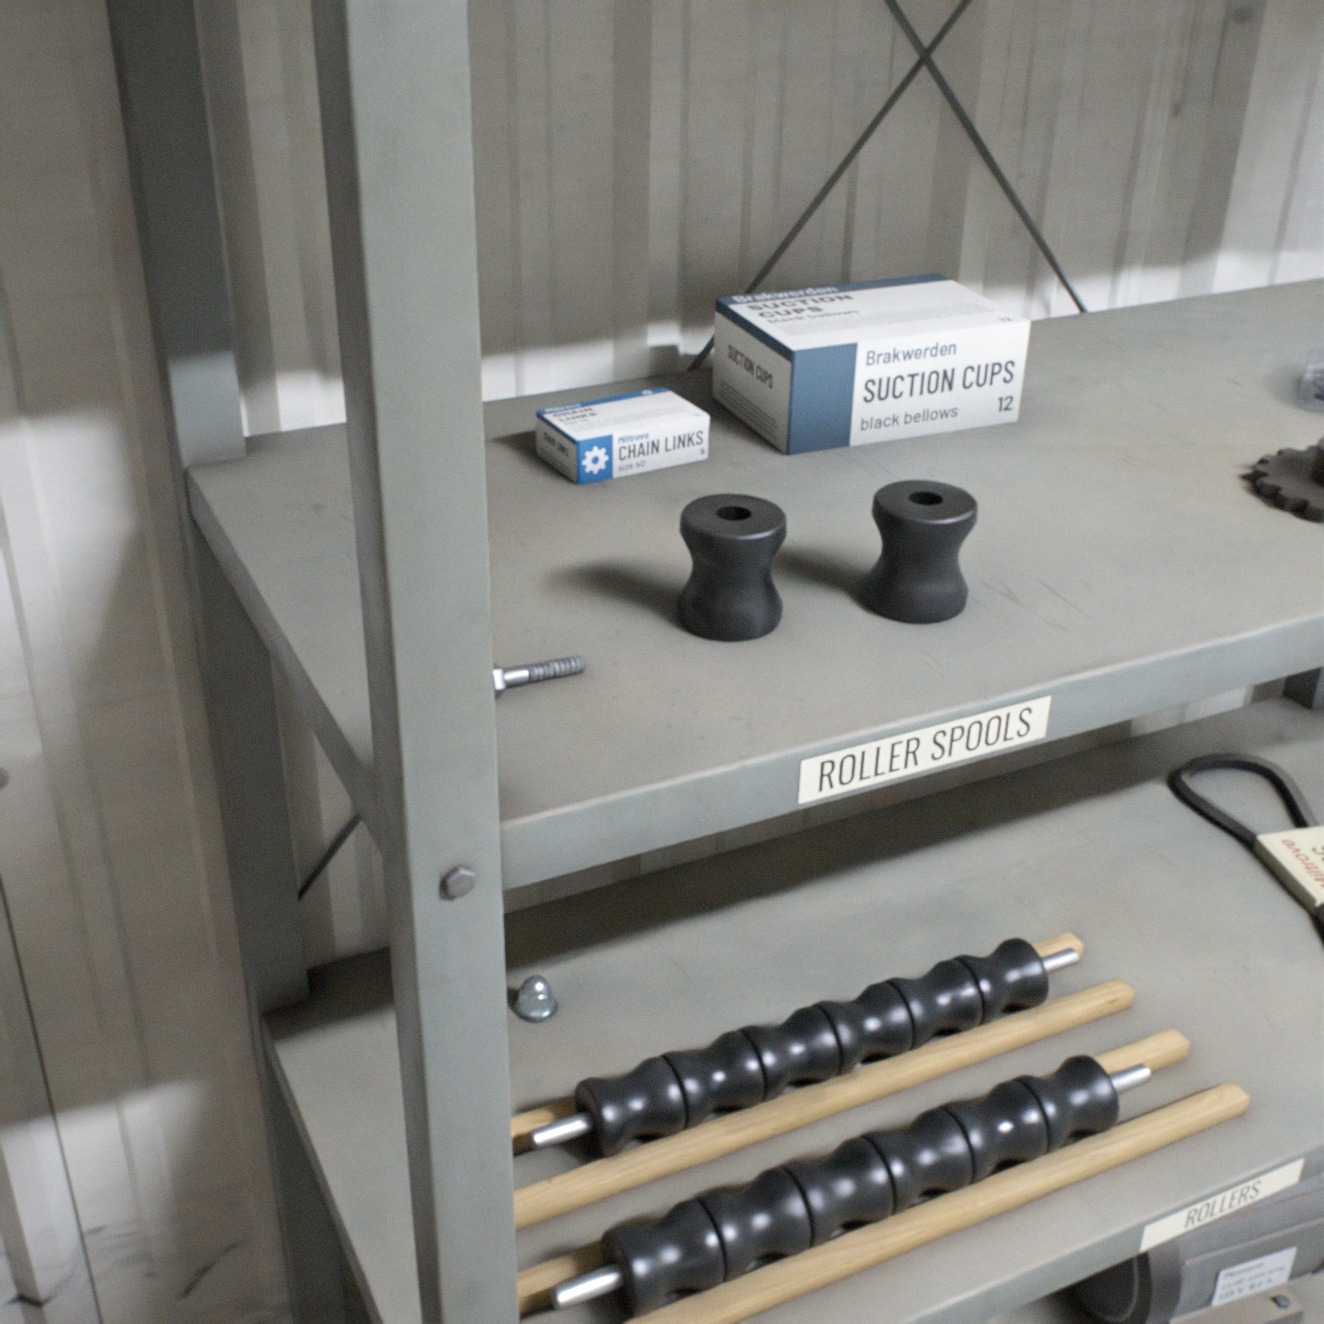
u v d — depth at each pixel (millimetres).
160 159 783
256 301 882
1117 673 689
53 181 821
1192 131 1132
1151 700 707
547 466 866
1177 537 803
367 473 503
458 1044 612
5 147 805
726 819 625
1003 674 680
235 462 863
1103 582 758
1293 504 831
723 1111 977
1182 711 1416
